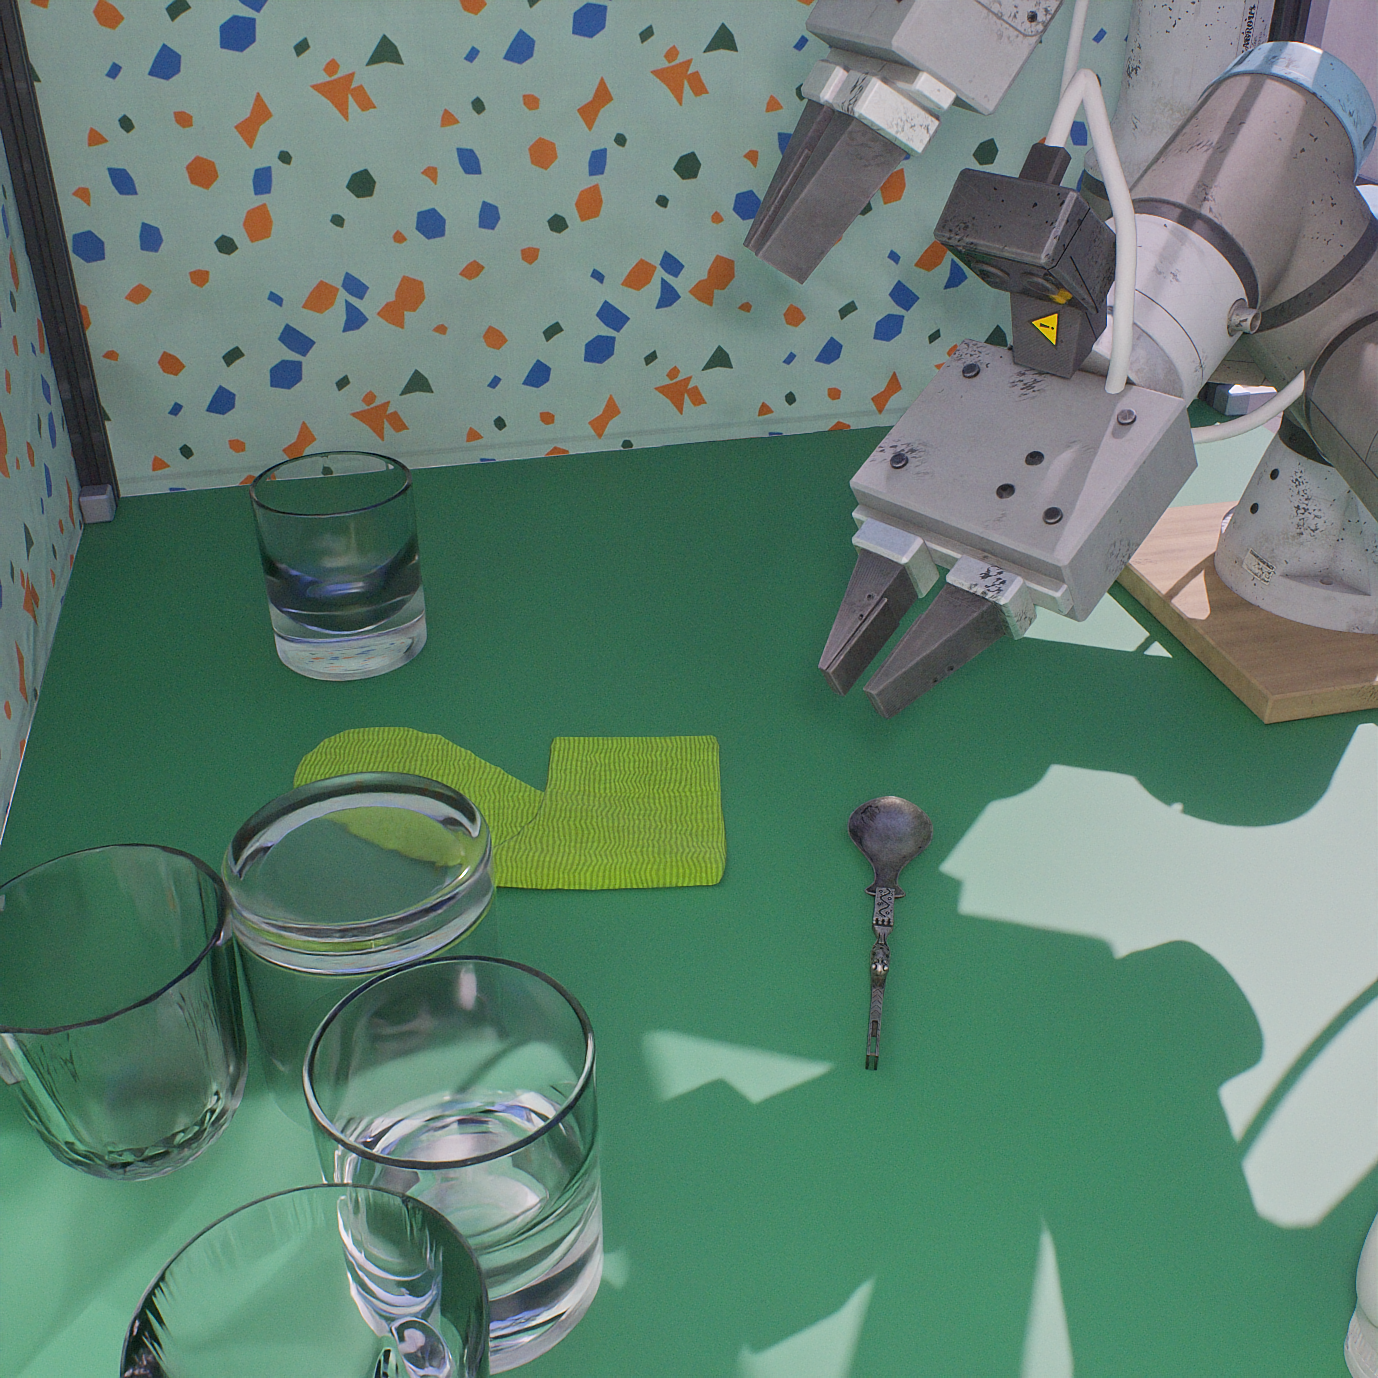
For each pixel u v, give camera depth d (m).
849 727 0.711
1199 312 0.481
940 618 0.463
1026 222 0.425
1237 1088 0.514
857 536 0.492
